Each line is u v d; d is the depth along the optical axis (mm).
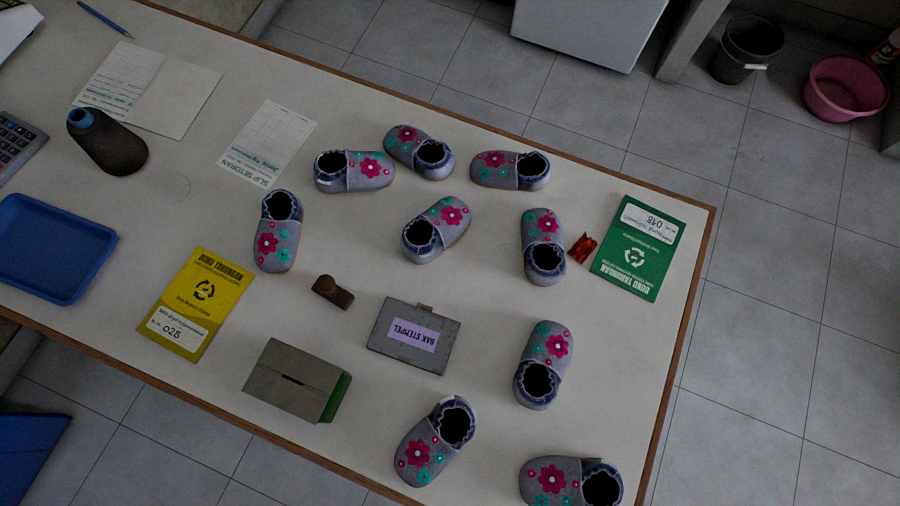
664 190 775
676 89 1950
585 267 728
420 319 681
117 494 1416
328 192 753
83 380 1525
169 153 784
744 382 1554
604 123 1889
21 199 733
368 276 718
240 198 759
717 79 1957
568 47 1913
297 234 715
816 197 1790
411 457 604
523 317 700
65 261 714
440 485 622
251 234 738
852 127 1899
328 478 1439
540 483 596
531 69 1974
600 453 638
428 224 744
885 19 1919
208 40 865
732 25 1876
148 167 775
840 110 1797
